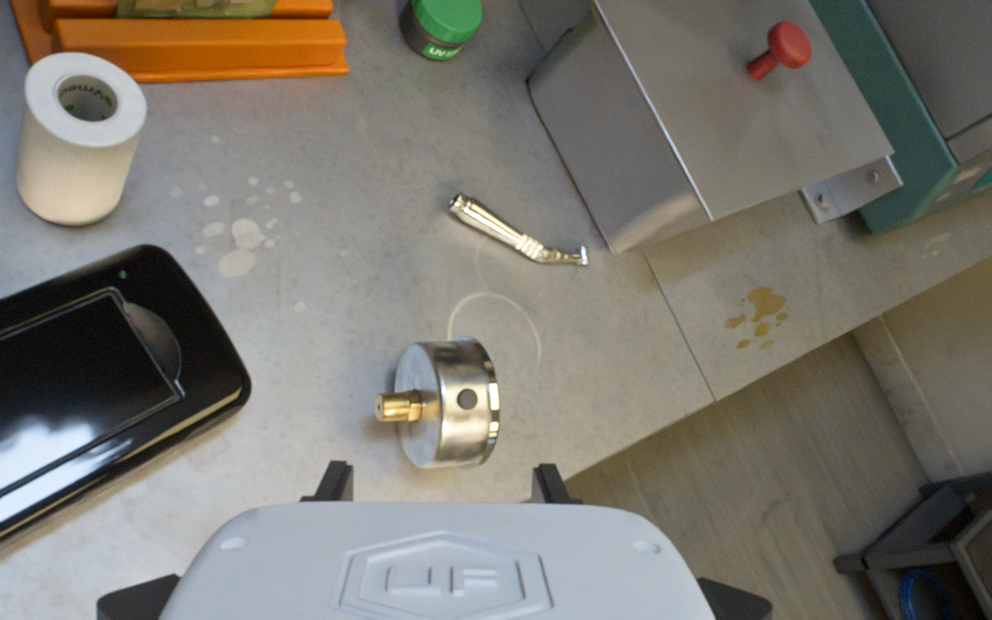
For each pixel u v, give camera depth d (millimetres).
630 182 518
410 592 142
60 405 325
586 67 517
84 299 344
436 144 512
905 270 740
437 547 162
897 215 679
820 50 600
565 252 523
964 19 604
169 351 357
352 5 518
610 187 533
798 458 1872
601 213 547
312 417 408
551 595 142
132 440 334
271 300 419
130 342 347
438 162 508
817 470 1890
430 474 430
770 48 515
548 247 515
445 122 522
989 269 1865
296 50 455
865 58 666
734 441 1787
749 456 1794
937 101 633
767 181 507
